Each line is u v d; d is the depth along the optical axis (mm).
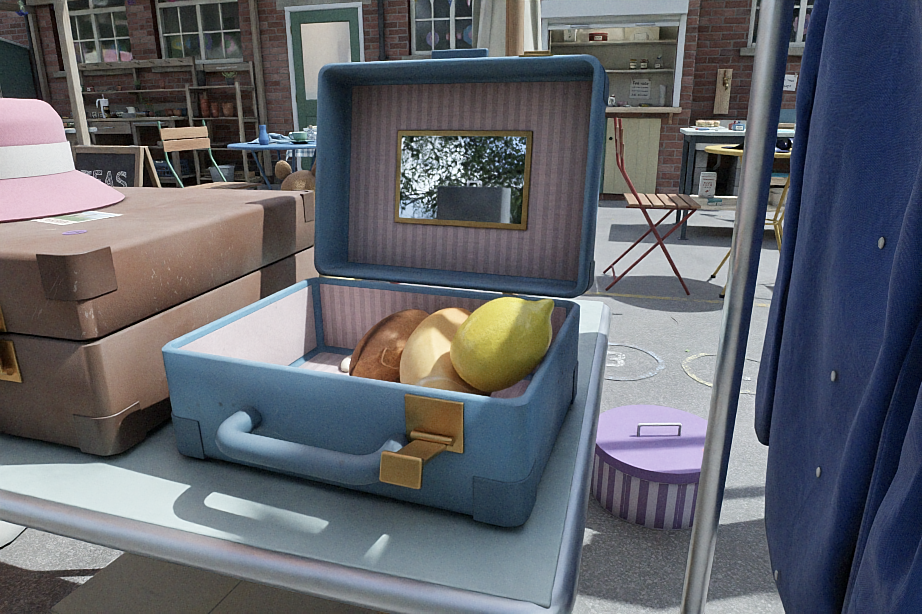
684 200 3080
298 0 7054
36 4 7925
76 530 414
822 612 489
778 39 463
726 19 5979
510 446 376
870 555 398
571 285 613
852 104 532
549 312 435
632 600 1161
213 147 7569
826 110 566
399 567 368
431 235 660
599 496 1446
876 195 501
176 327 531
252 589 798
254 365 426
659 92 6204
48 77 8320
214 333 506
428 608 348
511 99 613
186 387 455
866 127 516
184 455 488
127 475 461
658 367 2208
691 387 2053
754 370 2180
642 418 1536
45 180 612
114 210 621
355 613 760
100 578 813
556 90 598
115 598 779
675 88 5663
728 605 1143
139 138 7541
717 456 579
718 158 6100
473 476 391
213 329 506
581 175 600
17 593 1172
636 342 2452
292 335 615
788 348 636
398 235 673
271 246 666
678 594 1173
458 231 650
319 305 651
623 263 3698
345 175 682
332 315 649
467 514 404
